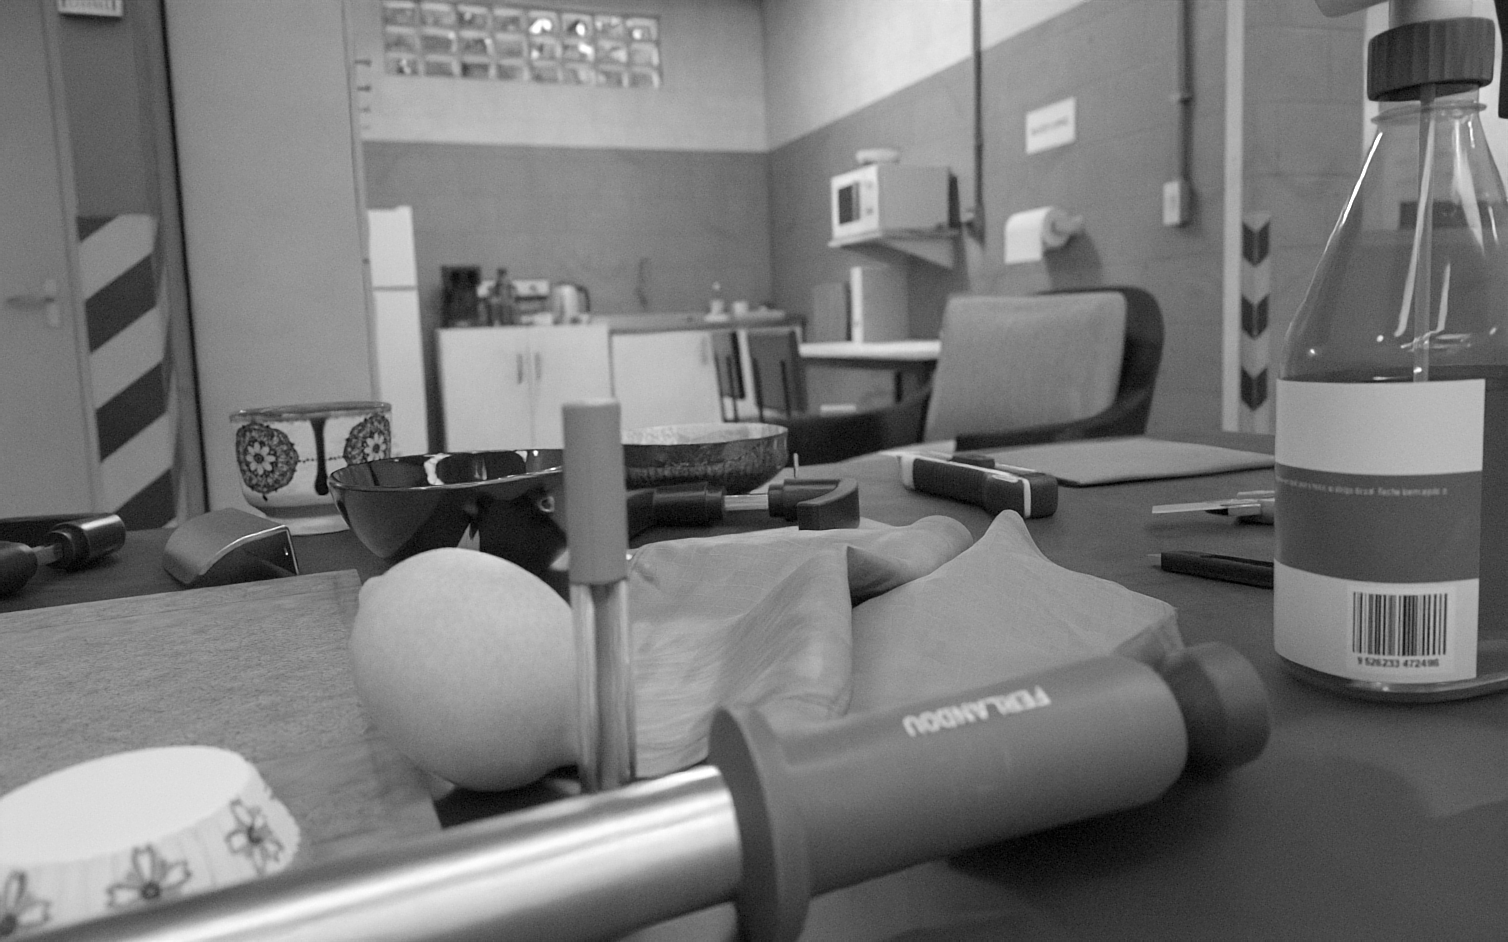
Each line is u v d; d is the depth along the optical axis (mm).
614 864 191
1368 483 313
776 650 319
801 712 276
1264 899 220
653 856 194
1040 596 391
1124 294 3016
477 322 5841
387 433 693
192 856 210
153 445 2156
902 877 233
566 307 6106
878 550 432
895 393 5141
